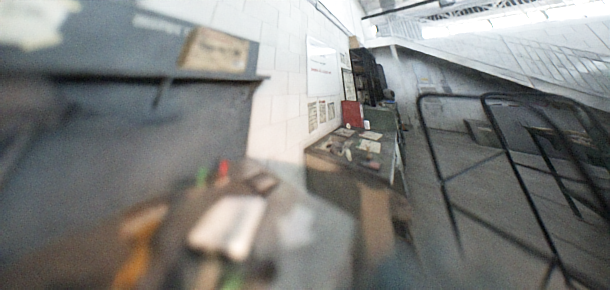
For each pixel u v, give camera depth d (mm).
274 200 512
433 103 4500
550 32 3742
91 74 471
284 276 310
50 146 393
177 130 610
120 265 324
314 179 1134
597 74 3206
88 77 466
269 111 1059
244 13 1081
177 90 640
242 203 464
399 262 162
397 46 5461
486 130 3319
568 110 3281
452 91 4498
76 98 440
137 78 552
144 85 562
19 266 320
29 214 354
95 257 339
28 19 408
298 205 492
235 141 791
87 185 423
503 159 2671
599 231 1347
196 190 534
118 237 383
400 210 1013
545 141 2850
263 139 964
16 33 390
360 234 872
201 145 665
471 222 1418
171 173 567
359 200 924
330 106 1893
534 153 2885
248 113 894
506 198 1732
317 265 330
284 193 546
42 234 360
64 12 457
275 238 386
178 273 312
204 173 564
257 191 532
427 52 4385
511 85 3800
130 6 581
